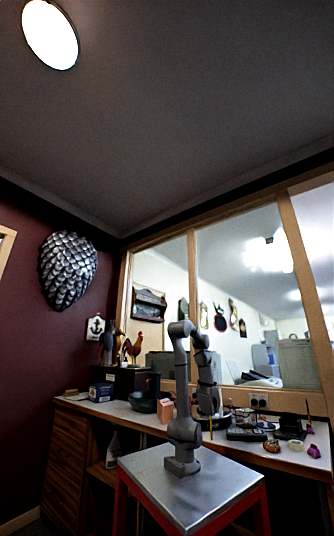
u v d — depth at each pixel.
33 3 0.794
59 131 1.361
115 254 2.531
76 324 1.906
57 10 0.821
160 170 1.706
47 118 1.275
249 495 0.516
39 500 1.336
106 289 2.297
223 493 0.497
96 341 2.037
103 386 1.482
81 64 1.021
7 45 0.935
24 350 1.505
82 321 1.964
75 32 0.892
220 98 1.187
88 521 1.117
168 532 0.426
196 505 0.458
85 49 0.965
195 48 0.970
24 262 1.650
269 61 1.014
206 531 0.417
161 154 1.559
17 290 1.562
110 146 1.485
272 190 1.574
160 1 0.821
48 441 1.477
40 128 1.335
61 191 1.906
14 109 1.213
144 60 1.014
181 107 1.237
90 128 1.351
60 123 1.310
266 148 1.502
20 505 1.249
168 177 1.779
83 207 2.136
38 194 1.866
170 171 1.717
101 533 1.041
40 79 1.074
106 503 1.227
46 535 1.169
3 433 1.280
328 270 3.898
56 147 1.474
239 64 1.030
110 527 1.014
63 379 1.685
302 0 0.812
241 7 0.837
